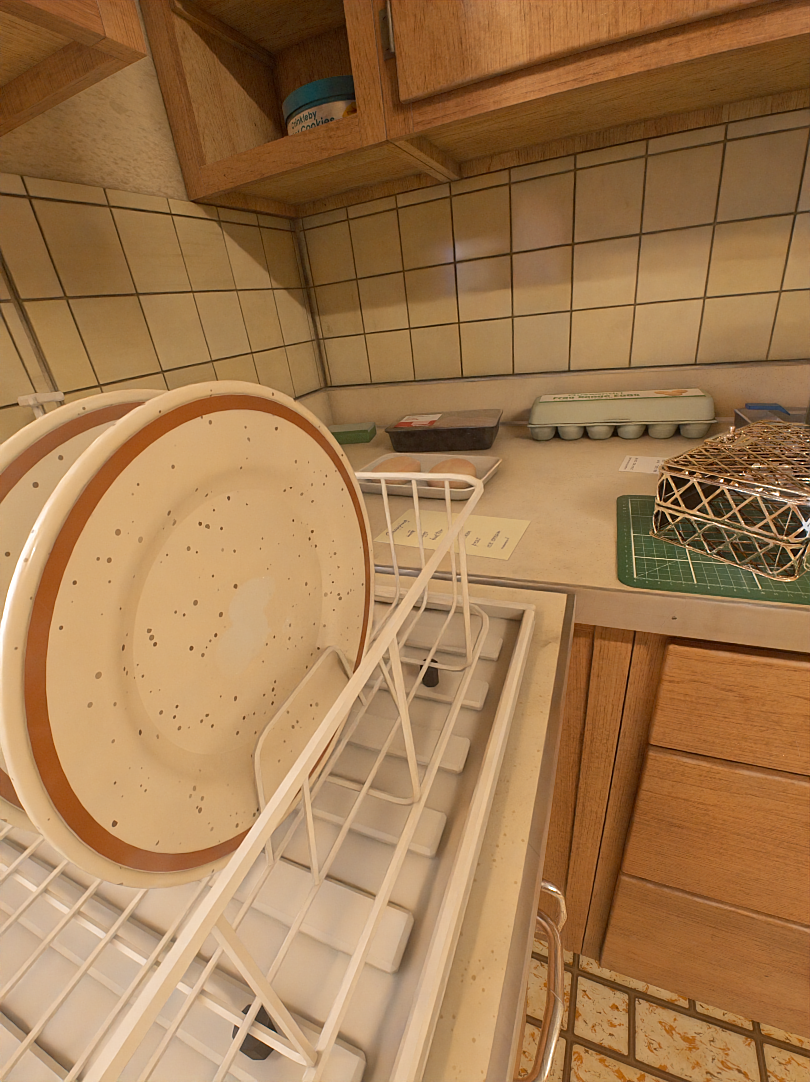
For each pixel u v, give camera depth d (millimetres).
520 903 208
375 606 433
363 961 171
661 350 826
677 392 775
